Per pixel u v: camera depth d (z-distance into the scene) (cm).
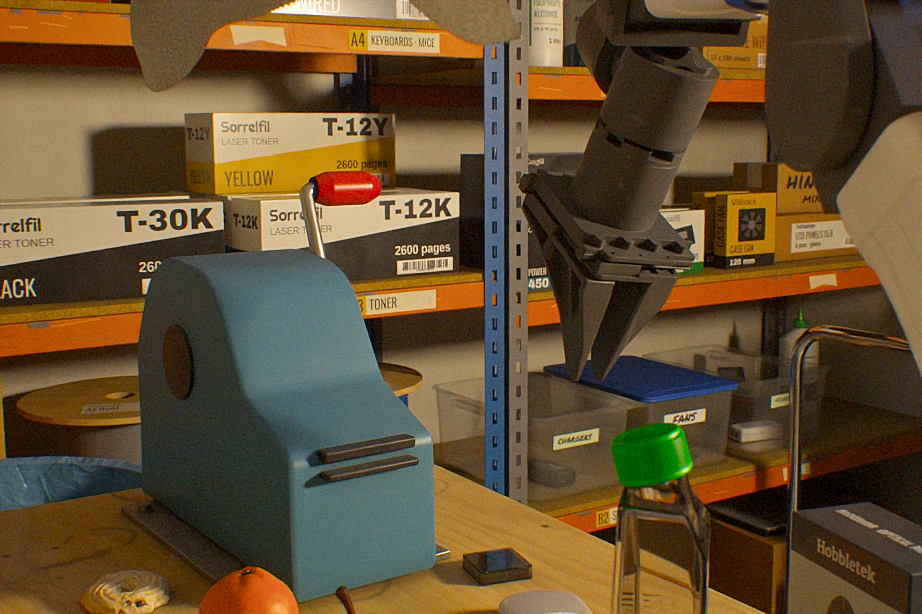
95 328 146.5
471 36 35.4
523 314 183.0
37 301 148.4
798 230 229.0
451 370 236.6
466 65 211.2
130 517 95.3
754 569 236.1
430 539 82.6
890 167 37.4
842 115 38.1
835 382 274.4
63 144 189.5
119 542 90.2
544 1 184.6
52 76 187.3
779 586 233.2
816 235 232.2
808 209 236.1
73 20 140.8
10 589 81.0
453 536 91.1
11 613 76.9
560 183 73.0
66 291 149.9
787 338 255.1
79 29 141.3
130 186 196.3
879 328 262.7
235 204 167.5
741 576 239.6
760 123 277.6
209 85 201.9
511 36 33.4
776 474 220.8
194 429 88.9
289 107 210.6
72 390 180.1
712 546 246.5
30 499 137.2
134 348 199.8
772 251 220.5
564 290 74.0
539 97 180.4
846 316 270.2
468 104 228.0
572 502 196.0
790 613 56.1
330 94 214.7
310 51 158.4
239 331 82.8
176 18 58.0
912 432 243.4
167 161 199.3
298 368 83.8
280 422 78.9
